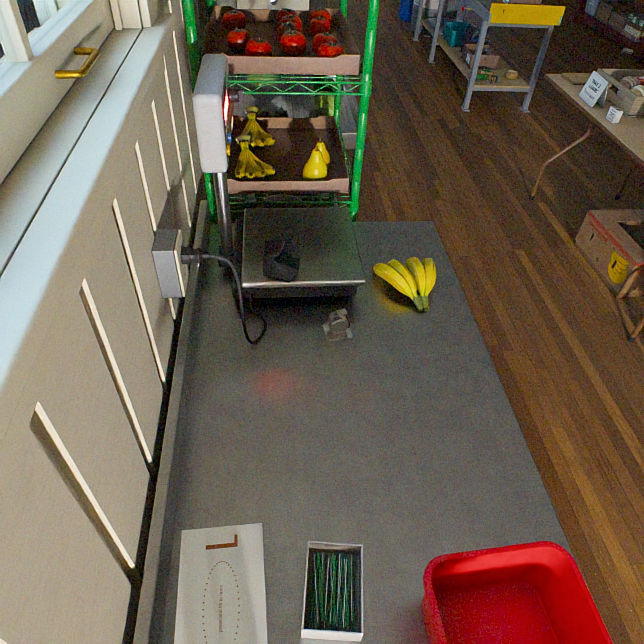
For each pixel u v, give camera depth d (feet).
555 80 9.899
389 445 3.261
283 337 3.901
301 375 3.642
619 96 8.896
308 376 3.638
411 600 2.606
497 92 15.960
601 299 8.954
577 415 7.125
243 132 5.742
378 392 3.563
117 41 2.702
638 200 11.517
